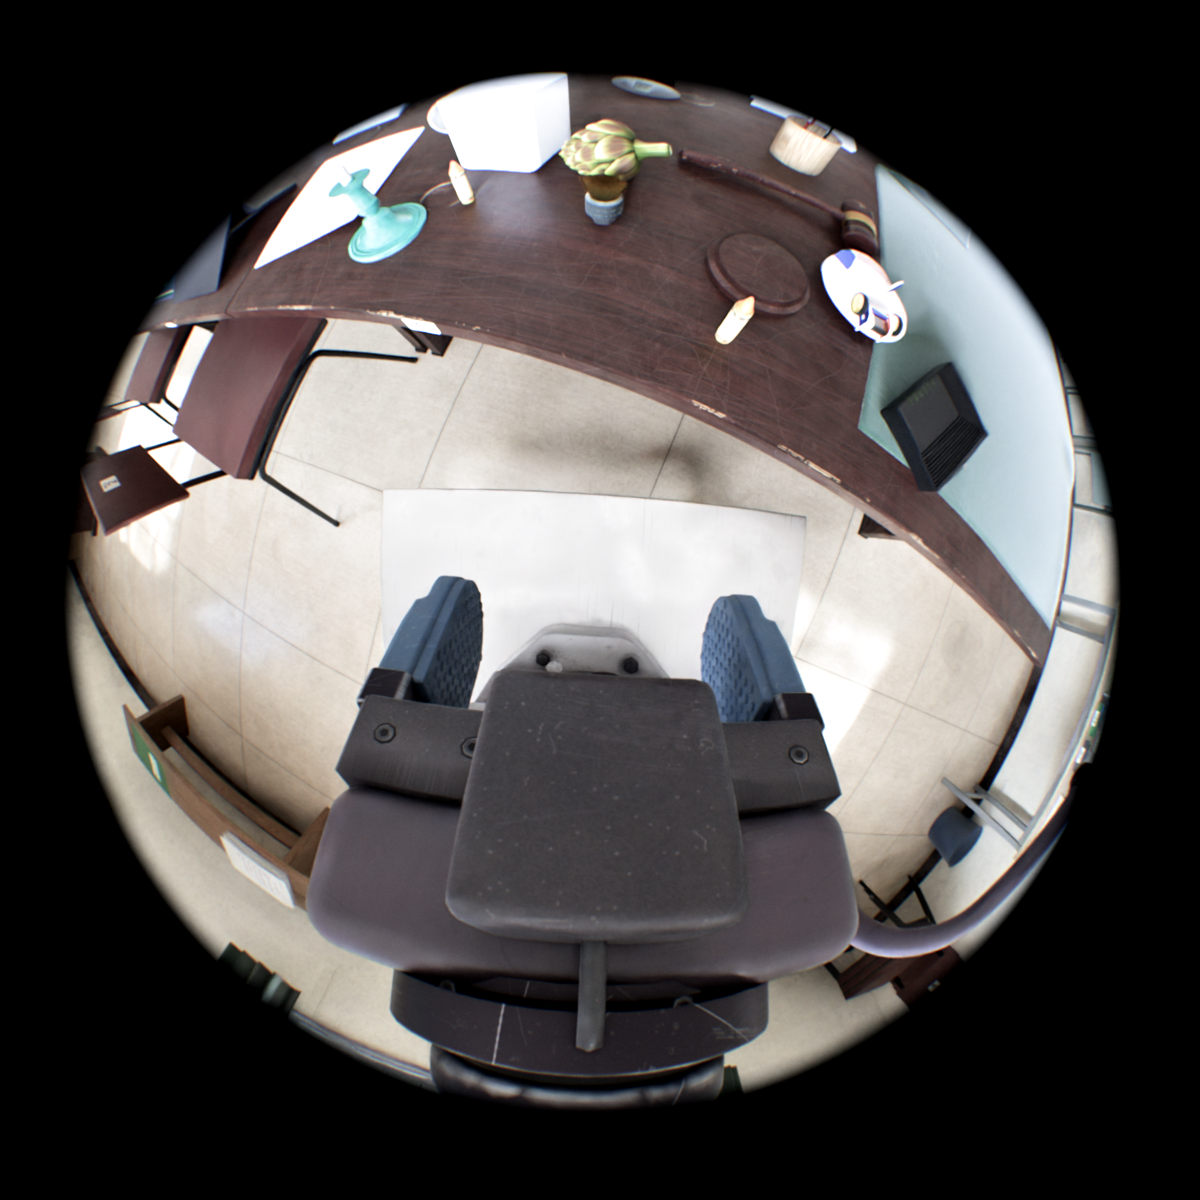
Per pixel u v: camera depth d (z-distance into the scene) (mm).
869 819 1273
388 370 1000
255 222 241
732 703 107
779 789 63
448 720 72
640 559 493
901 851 1335
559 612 504
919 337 299
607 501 482
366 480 1055
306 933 804
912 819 1294
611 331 313
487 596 500
